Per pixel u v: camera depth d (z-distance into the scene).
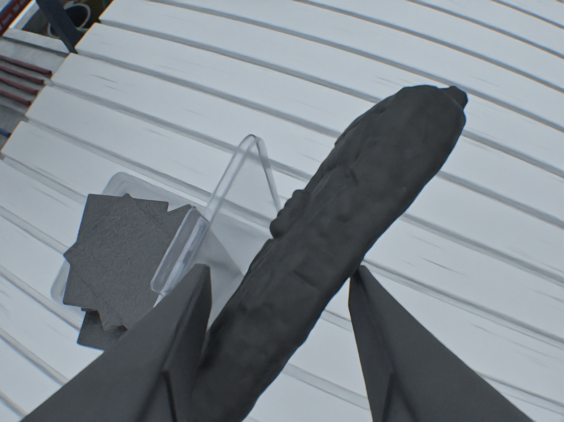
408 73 0.477
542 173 0.420
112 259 0.340
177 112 0.484
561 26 0.496
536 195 0.412
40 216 0.452
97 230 0.349
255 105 0.484
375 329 0.097
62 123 0.496
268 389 0.370
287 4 0.532
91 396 0.069
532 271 0.397
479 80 0.467
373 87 0.474
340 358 0.375
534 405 0.340
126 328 0.345
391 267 0.400
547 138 0.434
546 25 0.494
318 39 0.511
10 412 0.374
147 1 0.561
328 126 0.460
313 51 0.499
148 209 0.371
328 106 0.469
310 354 0.378
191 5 0.550
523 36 0.488
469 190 0.421
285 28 0.518
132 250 0.344
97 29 0.551
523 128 0.441
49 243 0.452
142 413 0.068
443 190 0.423
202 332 0.118
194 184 0.448
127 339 0.089
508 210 0.409
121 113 0.491
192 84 0.502
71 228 0.443
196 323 0.110
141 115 0.498
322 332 0.384
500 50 0.482
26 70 0.830
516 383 0.350
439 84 0.469
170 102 0.490
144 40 0.532
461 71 0.474
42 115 0.505
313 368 0.374
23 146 0.490
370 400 0.097
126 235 0.348
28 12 1.532
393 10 0.515
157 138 0.473
